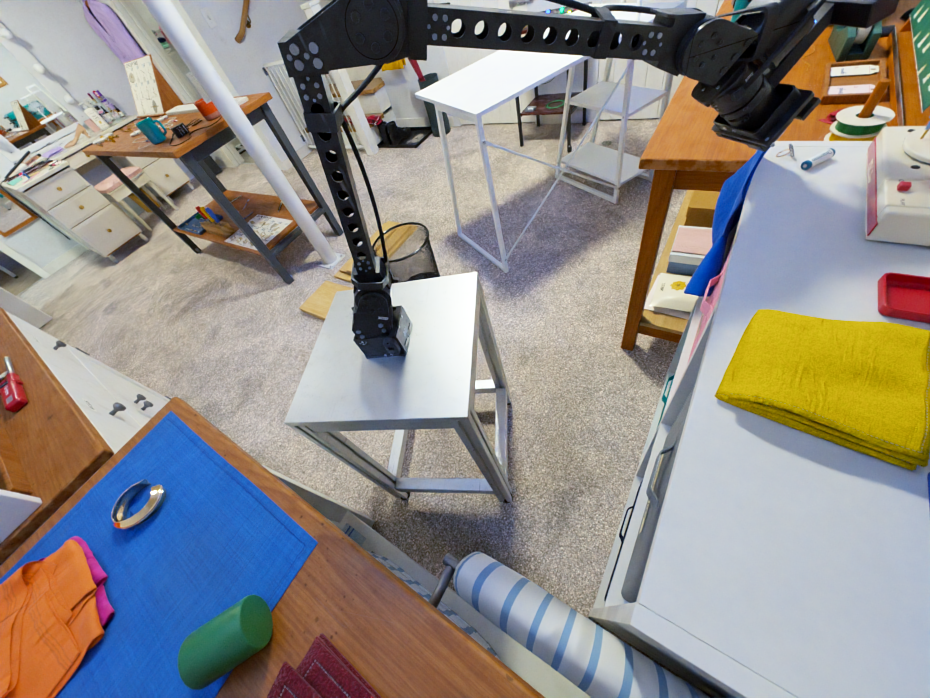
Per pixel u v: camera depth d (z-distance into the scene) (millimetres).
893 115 581
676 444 509
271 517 447
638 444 1134
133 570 449
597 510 1053
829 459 319
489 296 1712
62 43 3132
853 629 255
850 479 307
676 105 878
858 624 256
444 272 1911
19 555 514
